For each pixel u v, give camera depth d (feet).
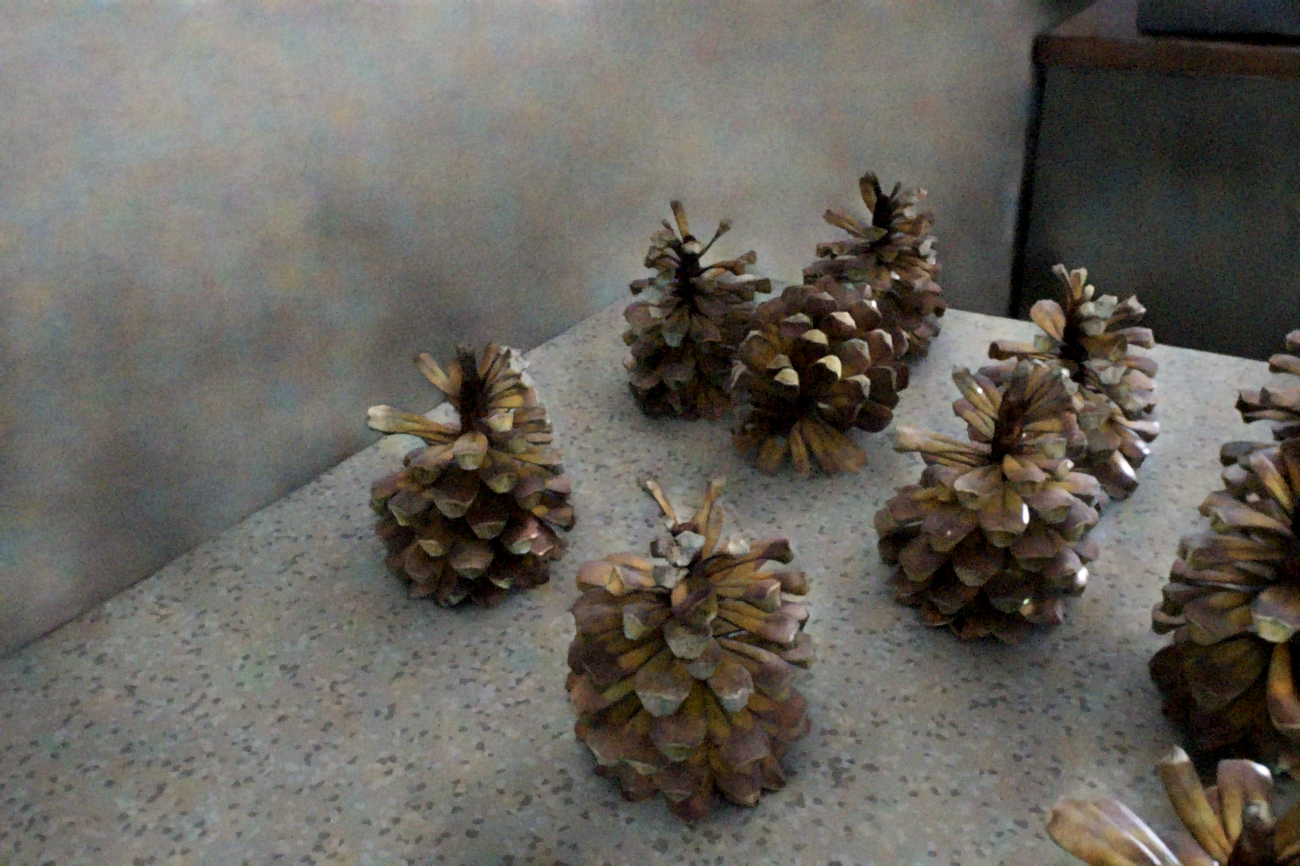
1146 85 3.798
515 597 1.224
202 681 1.119
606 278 2.056
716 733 0.919
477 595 1.212
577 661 0.959
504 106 1.731
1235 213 3.811
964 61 3.386
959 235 3.692
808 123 2.608
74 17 1.164
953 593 1.118
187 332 1.349
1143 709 1.052
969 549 1.105
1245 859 0.636
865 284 1.440
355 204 1.524
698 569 0.916
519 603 1.214
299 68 1.405
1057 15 4.089
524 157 1.795
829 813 0.953
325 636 1.175
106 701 1.098
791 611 0.980
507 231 1.798
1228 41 3.658
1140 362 1.317
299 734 1.051
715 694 0.895
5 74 1.120
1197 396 1.587
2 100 1.123
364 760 1.020
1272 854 0.631
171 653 1.158
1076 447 1.127
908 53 3.015
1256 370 1.652
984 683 1.087
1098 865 0.688
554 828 0.946
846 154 2.819
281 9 1.366
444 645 1.157
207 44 1.294
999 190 3.953
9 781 1.011
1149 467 1.425
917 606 1.192
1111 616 1.171
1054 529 1.160
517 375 1.181
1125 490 1.337
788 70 2.473
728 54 2.249
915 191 1.626
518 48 1.731
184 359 1.354
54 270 1.200
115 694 1.106
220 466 1.430
